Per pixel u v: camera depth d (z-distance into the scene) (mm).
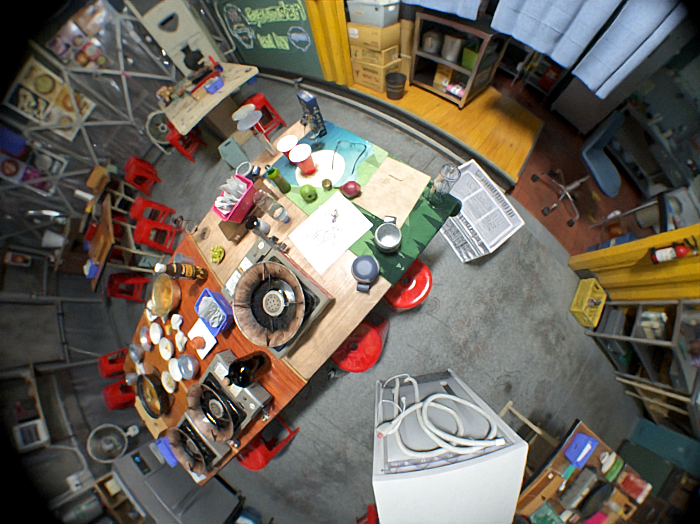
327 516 950
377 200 687
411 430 647
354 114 1739
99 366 897
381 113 1609
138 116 1703
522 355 1198
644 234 1256
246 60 1843
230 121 1458
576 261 1200
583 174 1479
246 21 1084
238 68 1088
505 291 1312
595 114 1139
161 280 661
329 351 599
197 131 1858
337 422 1193
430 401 786
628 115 951
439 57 1042
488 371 1201
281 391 594
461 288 1343
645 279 642
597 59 289
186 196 1708
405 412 735
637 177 1161
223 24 1147
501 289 1318
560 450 432
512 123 1341
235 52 1716
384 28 868
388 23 843
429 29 1008
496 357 1218
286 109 1845
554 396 1077
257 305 562
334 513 961
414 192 686
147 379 536
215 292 642
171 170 1855
